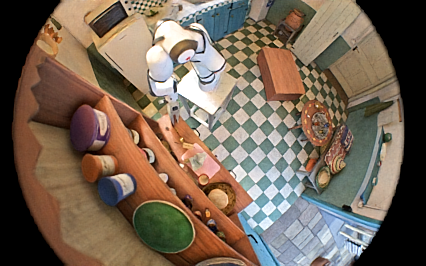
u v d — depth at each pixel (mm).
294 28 1682
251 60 2043
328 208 1082
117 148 381
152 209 346
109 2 597
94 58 1150
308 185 1661
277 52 1640
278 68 1598
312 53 1695
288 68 1603
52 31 217
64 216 143
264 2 1656
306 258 1500
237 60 2038
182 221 342
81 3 431
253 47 2087
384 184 387
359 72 1336
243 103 1933
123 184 300
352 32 813
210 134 1870
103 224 249
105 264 140
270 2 1607
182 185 654
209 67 681
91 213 239
